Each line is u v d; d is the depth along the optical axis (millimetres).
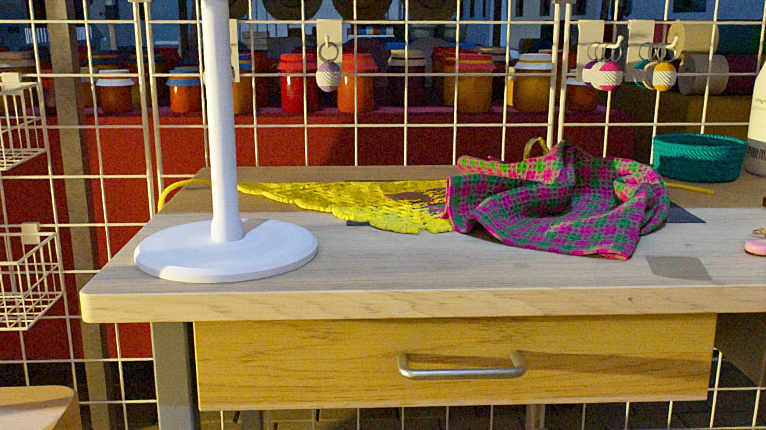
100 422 1253
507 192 731
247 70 1576
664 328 613
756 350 660
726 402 1872
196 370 605
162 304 556
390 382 614
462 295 565
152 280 581
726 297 576
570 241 665
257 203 827
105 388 1238
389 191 870
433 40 3953
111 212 1574
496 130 1572
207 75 604
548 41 3398
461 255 645
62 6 1078
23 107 1051
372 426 1759
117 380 1981
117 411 1823
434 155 1577
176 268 579
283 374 608
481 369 578
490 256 642
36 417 927
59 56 1096
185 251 614
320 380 611
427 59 3846
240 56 1559
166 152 1550
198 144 1549
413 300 564
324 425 1762
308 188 884
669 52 2065
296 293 558
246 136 1551
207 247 622
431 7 3819
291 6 3788
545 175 778
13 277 1123
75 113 1119
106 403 1244
